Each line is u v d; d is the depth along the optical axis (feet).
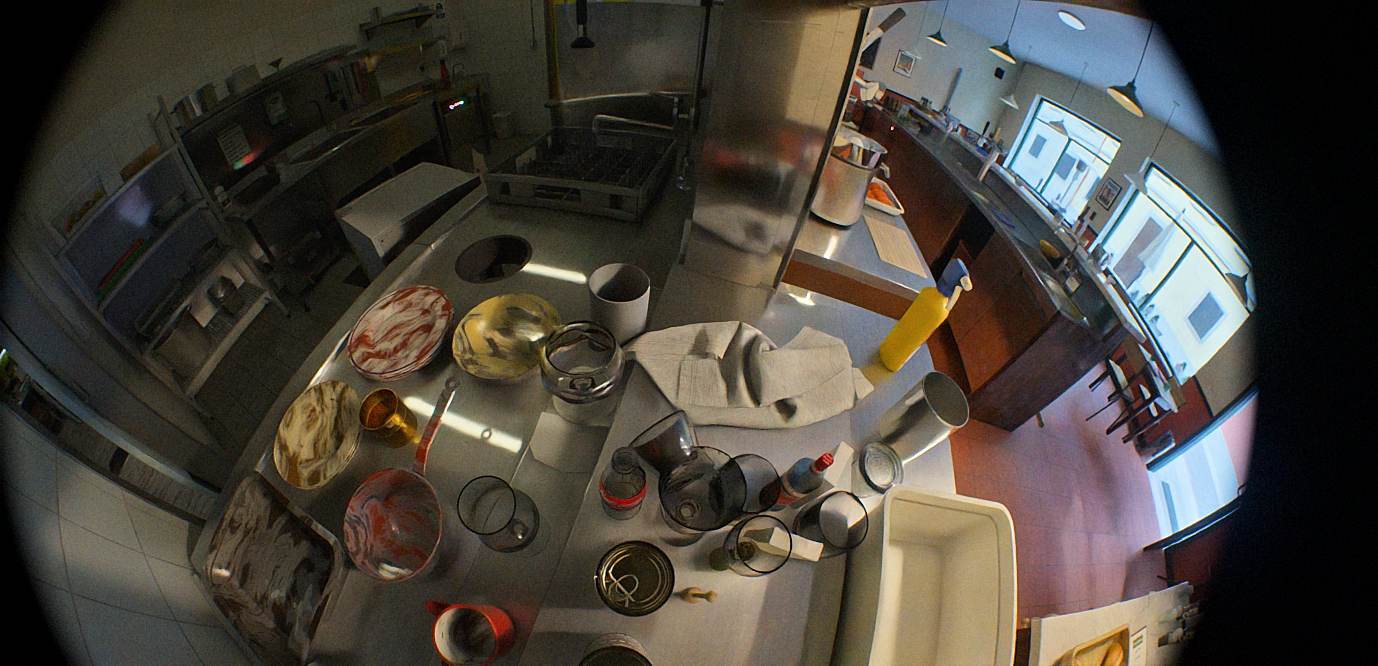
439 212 3.707
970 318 5.142
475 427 1.869
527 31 8.907
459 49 9.239
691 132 2.932
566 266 2.691
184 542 1.161
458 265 2.709
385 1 5.703
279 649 0.900
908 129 8.312
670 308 2.155
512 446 1.813
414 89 8.636
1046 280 3.308
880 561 1.023
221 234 4.729
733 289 2.282
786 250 2.049
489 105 11.641
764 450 1.611
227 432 4.405
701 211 1.991
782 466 1.560
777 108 1.372
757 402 1.745
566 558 1.311
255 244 5.770
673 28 3.148
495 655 0.935
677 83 3.737
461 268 2.754
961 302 5.494
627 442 1.633
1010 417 4.533
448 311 2.214
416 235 3.603
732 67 1.284
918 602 1.205
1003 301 4.182
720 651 1.080
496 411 1.934
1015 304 3.856
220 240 4.690
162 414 2.593
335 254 7.281
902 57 13.364
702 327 1.986
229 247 4.418
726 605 1.195
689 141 3.012
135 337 2.953
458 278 2.612
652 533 1.384
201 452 3.184
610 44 3.503
